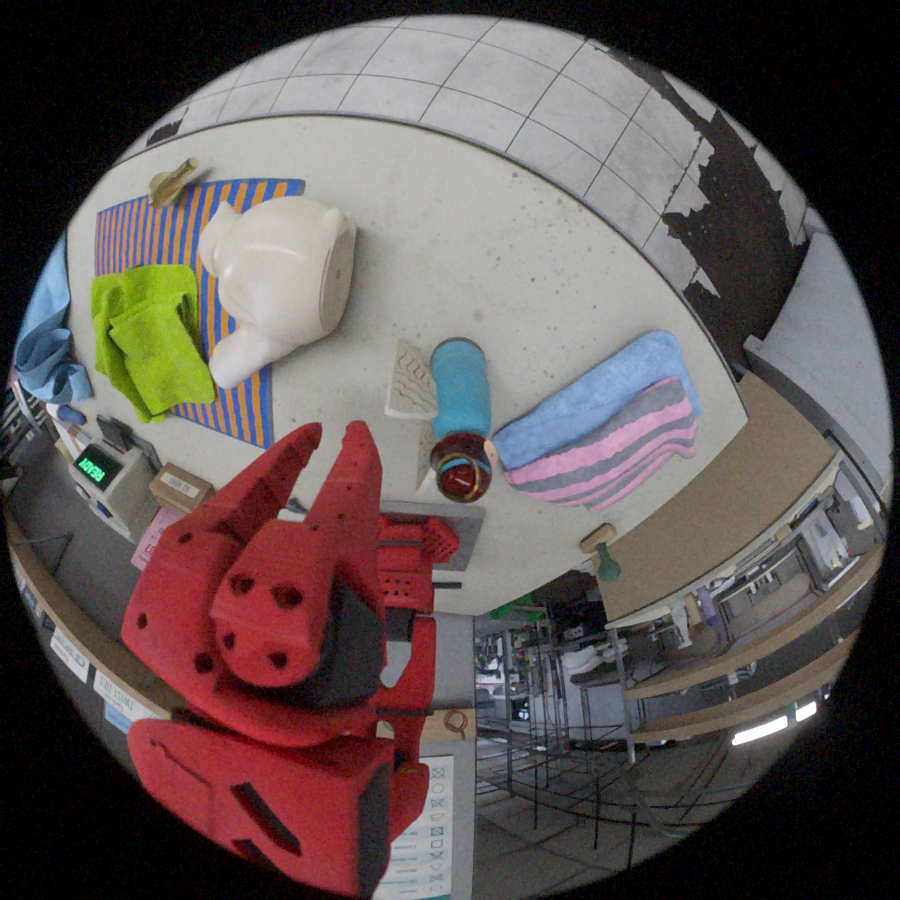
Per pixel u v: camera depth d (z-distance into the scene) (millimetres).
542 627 3812
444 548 288
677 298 119
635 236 600
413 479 252
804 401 431
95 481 135
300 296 88
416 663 149
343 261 102
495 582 449
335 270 98
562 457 183
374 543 66
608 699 2760
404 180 87
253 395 181
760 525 601
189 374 153
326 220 73
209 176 51
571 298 134
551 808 759
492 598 524
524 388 182
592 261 114
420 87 242
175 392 163
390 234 111
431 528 258
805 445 408
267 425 204
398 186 90
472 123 372
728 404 169
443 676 494
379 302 140
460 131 401
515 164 80
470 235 112
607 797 698
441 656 531
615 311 135
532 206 96
